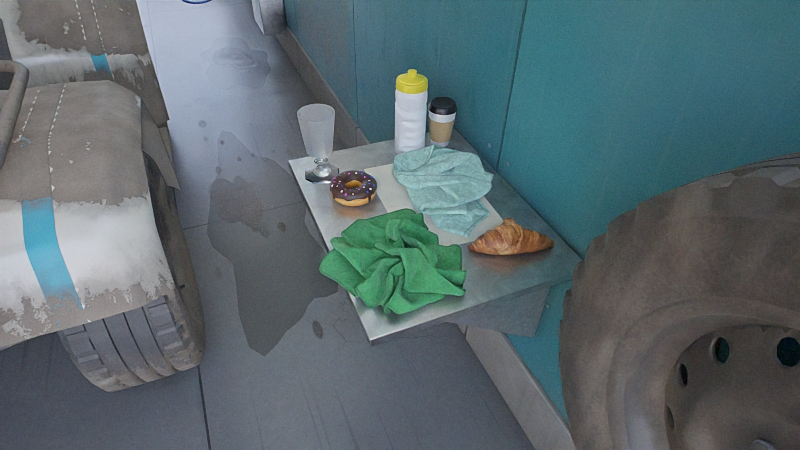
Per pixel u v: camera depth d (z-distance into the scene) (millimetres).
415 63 1407
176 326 1132
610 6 727
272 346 1504
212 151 2300
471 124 1195
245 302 1631
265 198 2045
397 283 854
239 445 1277
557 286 1028
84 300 855
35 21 1711
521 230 906
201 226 1908
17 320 826
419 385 1416
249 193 2068
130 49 1807
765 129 567
